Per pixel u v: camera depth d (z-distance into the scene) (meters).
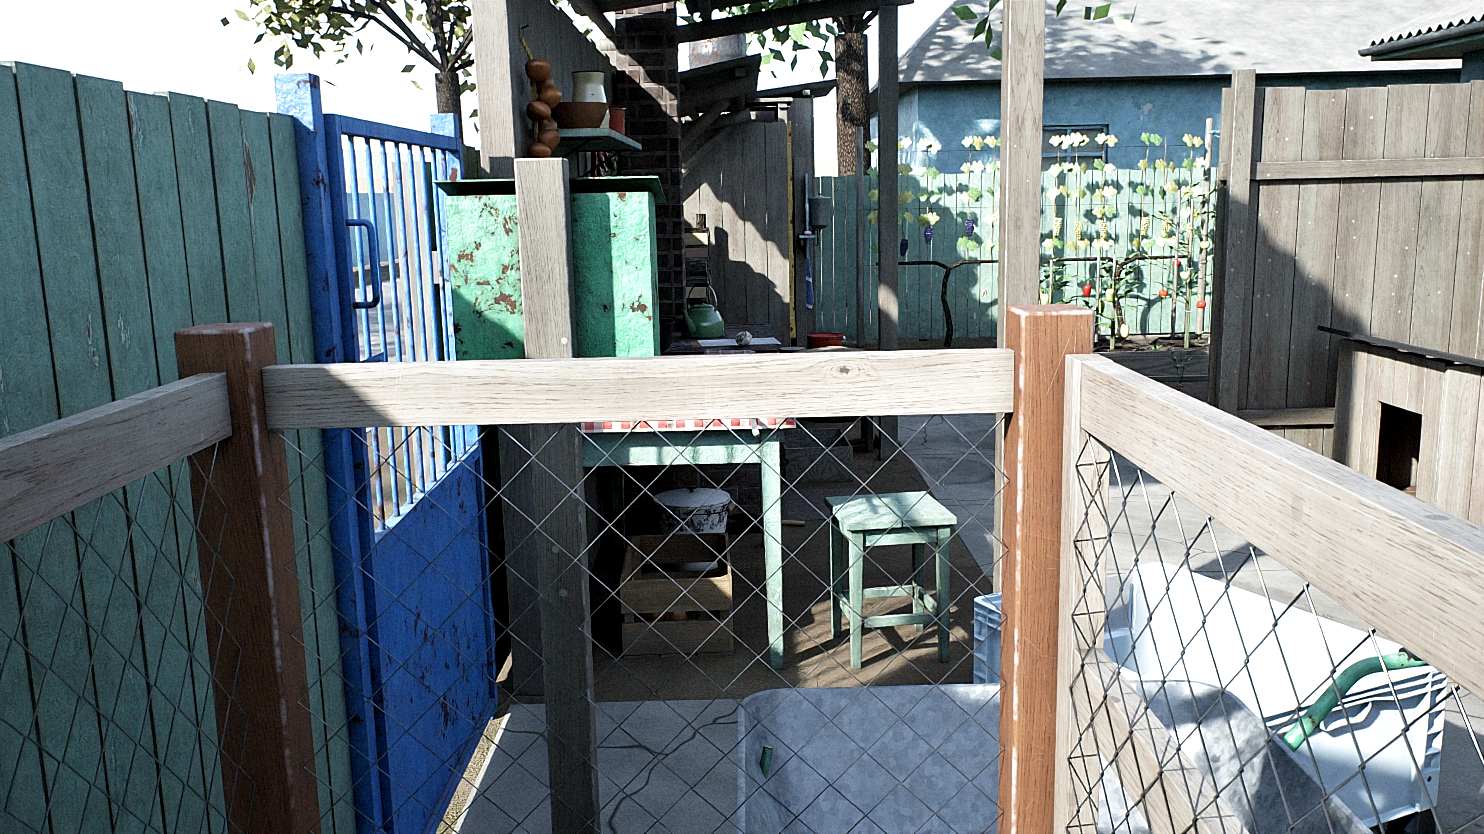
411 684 2.456
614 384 1.173
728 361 1.170
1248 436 0.752
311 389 1.171
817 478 5.804
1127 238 11.016
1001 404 1.180
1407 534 0.561
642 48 5.568
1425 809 2.488
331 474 2.088
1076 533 1.121
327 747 2.066
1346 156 5.145
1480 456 4.397
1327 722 2.348
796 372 1.173
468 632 2.962
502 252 1.818
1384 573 0.582
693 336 5.511
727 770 2.922
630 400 1.176
